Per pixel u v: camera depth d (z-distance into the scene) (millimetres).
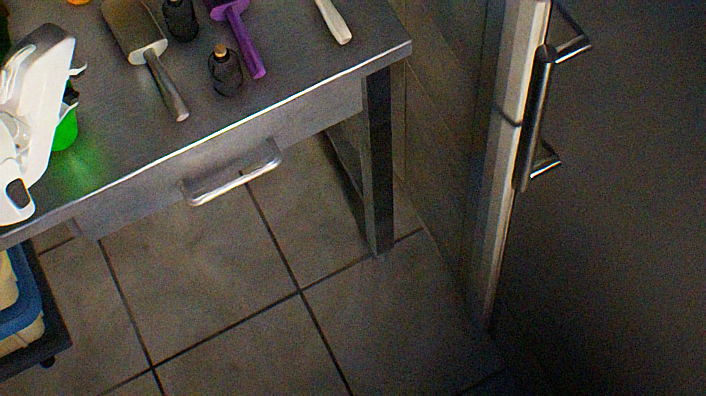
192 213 2567
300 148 2624
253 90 1692
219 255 2523
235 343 2439
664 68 1169
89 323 2470
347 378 2399
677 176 1251
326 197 2571
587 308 1737
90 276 2514
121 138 1667
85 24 1751
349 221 2545
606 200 1473
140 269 2516
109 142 1665
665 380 1562
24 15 1762
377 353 2418
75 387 2414
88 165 1650
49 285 2362
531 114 1387
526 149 1466
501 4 1510
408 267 2495
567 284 1777
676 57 1135
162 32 1700
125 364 2430
